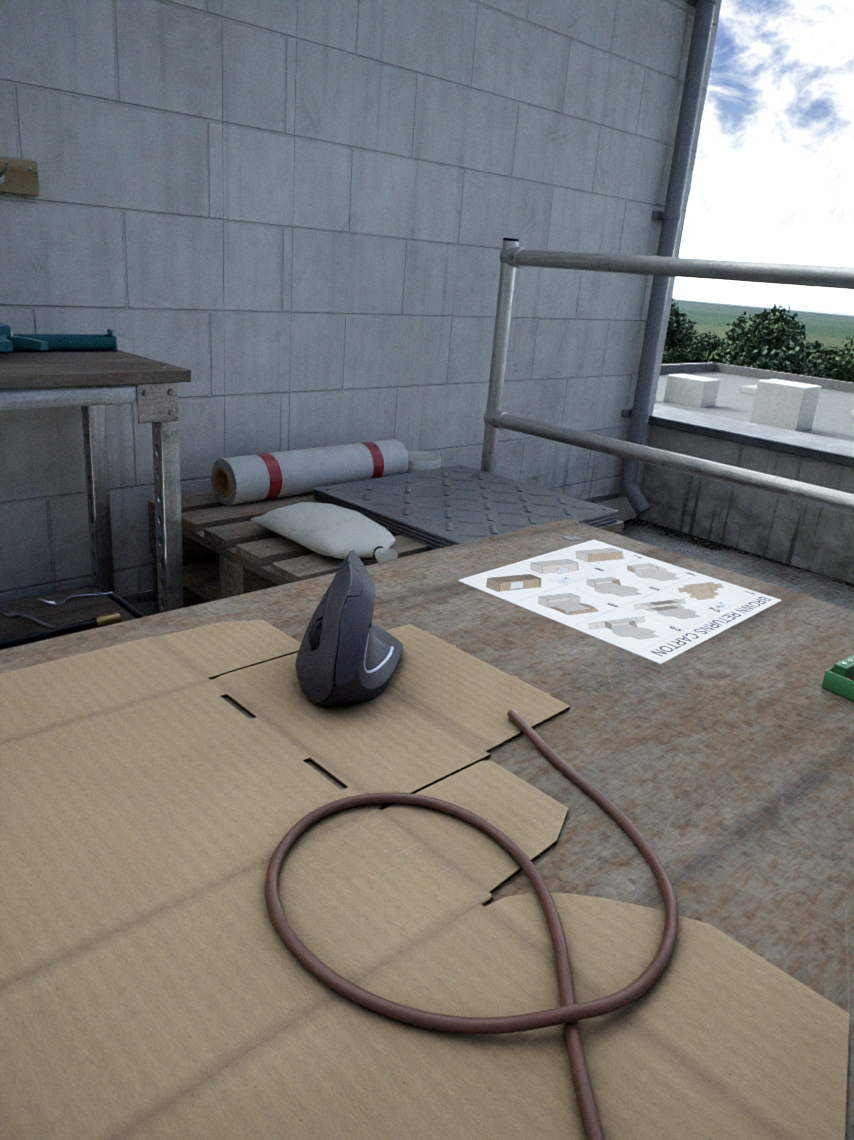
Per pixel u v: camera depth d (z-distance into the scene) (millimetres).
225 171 2119
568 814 426
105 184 1934
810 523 3390
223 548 1930
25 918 331
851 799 458
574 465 3524
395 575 733
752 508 3558
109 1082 269
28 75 1766
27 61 1757
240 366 2312
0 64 1727
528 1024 292
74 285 1953
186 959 318
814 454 3300
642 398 3592
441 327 2778
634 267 2257
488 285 2868
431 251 2653
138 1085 269
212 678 530
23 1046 279
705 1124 271
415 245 2602
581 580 754
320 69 2212
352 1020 298
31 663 534
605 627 657
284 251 2299
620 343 3489
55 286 1926
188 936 328
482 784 440
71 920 332
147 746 450
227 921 337
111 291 2015
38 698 488
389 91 2375
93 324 2009
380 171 2434
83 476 2103
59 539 2109
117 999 299
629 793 448
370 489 2296
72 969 310
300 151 2243
